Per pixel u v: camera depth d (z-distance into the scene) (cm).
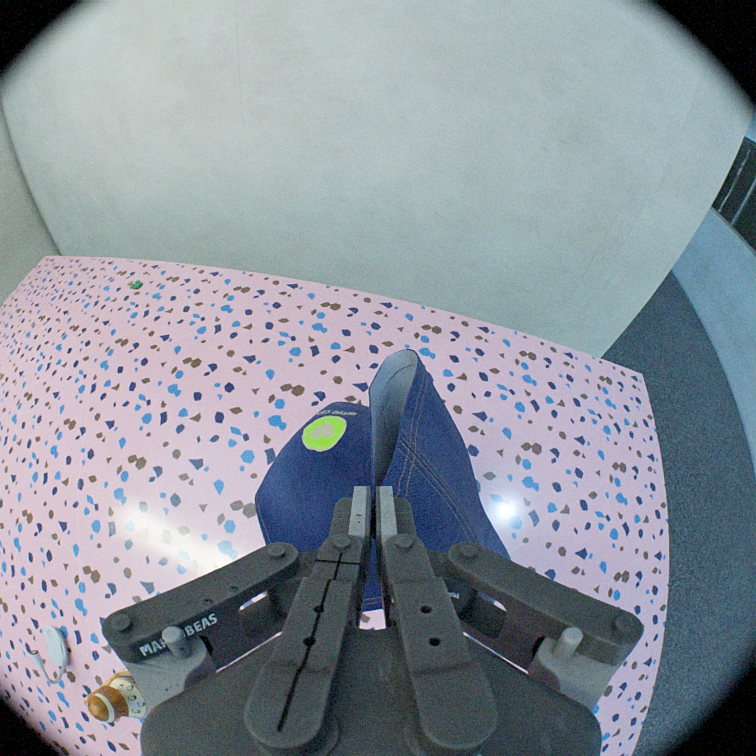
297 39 39.6
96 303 54.7
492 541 32.2
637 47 20.8
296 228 82.9
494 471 41.0
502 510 38.0
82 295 56.2
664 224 49.2
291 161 66.0
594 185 50.9
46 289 58.0
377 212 73.9
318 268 93.5
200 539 33.5
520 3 24.3
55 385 42.8
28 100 37.4
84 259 64.7
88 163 66.9
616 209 52.8
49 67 30.1
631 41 20.5
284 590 7.7
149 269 61.0
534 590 6.2
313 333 52.2
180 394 44.3
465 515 20.8
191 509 35.4
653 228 51.5
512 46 33.1
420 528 15.4
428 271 85.1
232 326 52.2
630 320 75.0
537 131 46.5
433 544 16.8
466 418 45.3
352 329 53.2
